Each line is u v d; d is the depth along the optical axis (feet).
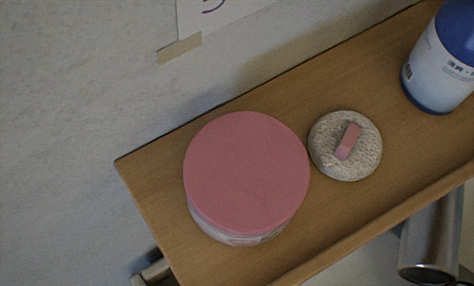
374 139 1.612
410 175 1.641
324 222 1.580
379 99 1.719
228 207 1.370
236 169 1.404
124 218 2.146
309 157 1.643
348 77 1.739
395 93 1.729
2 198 1.439
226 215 1.363
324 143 1.599
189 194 1.376
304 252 1.548
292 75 1.731
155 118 1.526
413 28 1.811
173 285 3.001
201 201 1.372
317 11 1.501
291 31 1.520
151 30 1.151
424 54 1.538
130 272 3.032
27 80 1.068
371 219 1.590
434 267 2.523
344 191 1.613
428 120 1.704
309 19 1.517
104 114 1.350
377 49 1.778
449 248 2.575
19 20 0.918
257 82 1.700
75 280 2.545
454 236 2.616
